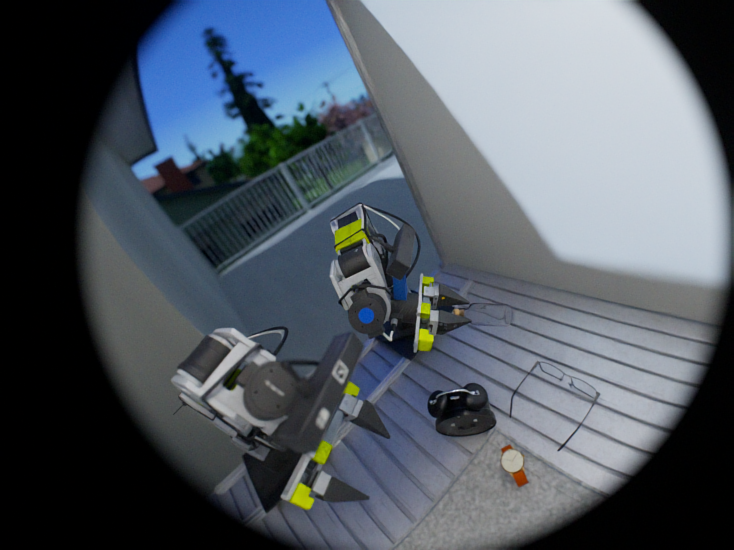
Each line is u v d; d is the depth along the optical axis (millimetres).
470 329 791
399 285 487
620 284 627
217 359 317
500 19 473
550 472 442
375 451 607
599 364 565
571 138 520
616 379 524
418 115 751
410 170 913
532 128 563
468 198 811
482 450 523
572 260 688
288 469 601
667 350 516
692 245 461
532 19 438
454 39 555
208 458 1171
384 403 704
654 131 413
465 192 805
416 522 454
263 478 598
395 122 827
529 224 717
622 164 481
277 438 311
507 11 456
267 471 612
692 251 467
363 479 561
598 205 560
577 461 440
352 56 751
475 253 942
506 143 625
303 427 224
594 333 634
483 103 604
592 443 453
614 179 507
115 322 923
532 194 658
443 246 1048
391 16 615
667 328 552
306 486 286
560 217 641
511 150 627
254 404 259
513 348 689
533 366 600
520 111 558
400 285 486
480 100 604
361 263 502
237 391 293
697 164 388
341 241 564
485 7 476
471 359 712
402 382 737
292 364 256
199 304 1607
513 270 863
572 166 552
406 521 464
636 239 540
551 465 451
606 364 558
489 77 558
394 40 652
